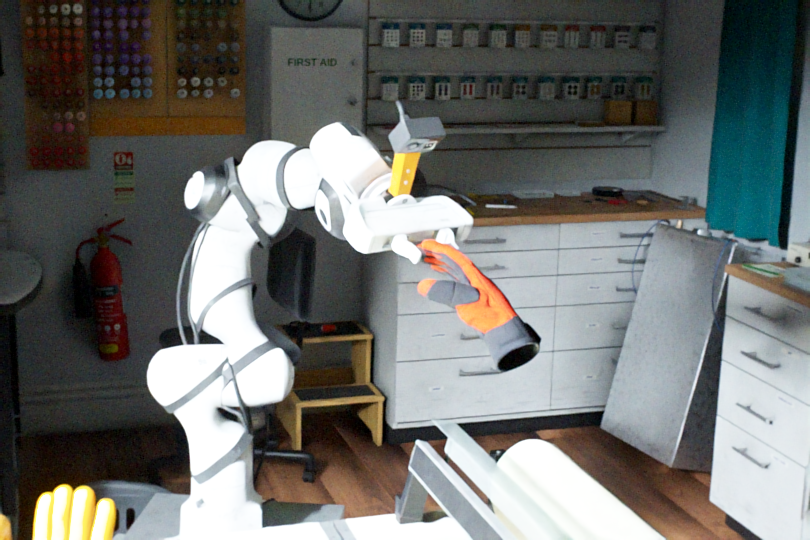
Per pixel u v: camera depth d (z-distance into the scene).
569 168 5.400
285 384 2.261
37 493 4.414
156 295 4.996
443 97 5.123
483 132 5.097
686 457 4.614
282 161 2.187
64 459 4.725
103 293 4.816
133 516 4.248
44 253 4.829
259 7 4.871
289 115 4.845
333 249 5.177
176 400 2.233
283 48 4.782
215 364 2.235
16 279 3.270
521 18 5.185
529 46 5.237
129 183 4.866
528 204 5.097
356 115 4.926
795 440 3.797
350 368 5.241
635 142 5.468
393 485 4.561
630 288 5.015
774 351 3.880
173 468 4.666
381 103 5.084
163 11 4.748
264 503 2.552
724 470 4.180
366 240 1.810
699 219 5.090
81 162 4.727
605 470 4.751
